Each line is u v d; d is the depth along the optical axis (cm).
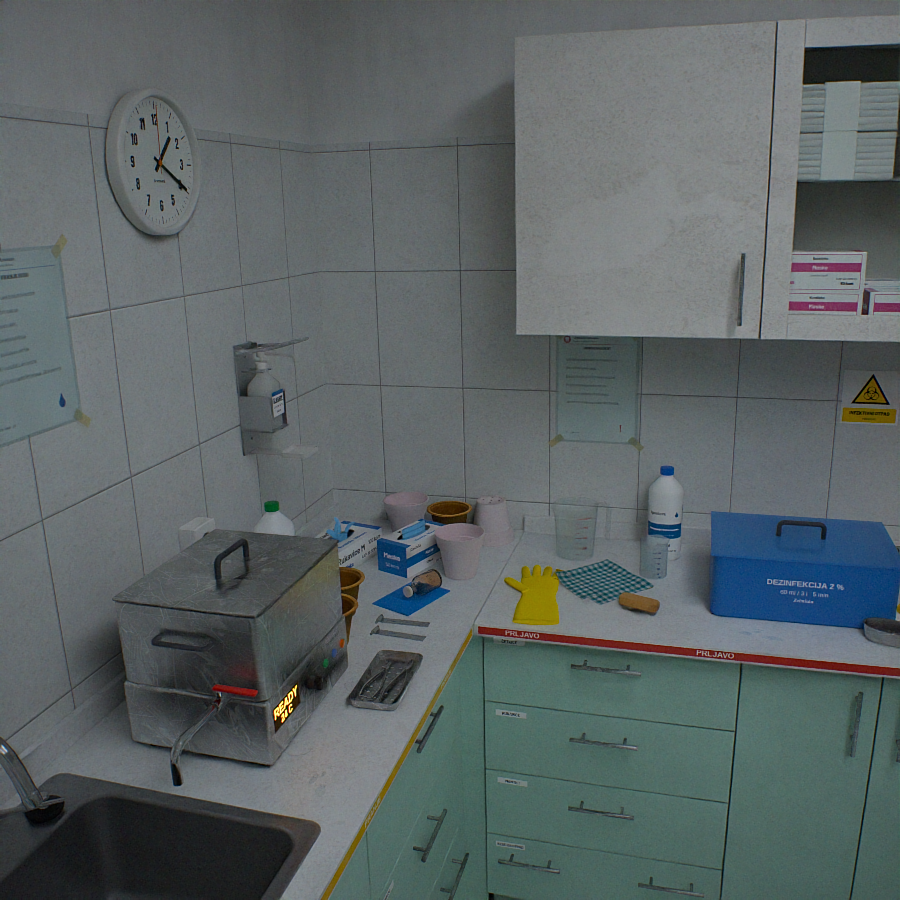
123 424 165.1
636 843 203.5
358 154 234.7
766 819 192.6
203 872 136.9
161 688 145.4
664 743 194.4
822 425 220.5
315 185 240.4
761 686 184.5
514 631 192.7
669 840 200.8
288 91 224.1
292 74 225.7
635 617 195.6
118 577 165.7
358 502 263.3
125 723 158.6
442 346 242.8
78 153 148.6
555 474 243.8
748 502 231.0
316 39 230.0
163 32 170.8
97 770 144.8
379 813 150.9
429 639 188.1
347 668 176.8
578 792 204.1
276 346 199.3
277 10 215.7
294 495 239.0
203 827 134.6
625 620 194.4
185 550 163.0
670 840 200.8
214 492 198.4
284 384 229.9
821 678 180.4
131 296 165.4
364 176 235.9
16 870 122.6
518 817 210.6
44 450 144.8
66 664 152.3
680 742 193.2
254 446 214.1
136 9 162.1
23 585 141.3
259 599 141.4
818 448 222.3
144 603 141.4
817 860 191.9
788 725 185.2
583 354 232.2
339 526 229.9
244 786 140.3
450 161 228.5
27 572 142.1
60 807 133.4
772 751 187.8
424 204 233.5
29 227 138.6
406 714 160.0
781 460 225.7
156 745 151.6
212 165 190.3
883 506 221.6
